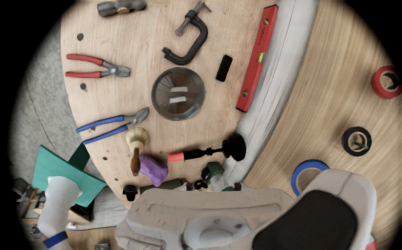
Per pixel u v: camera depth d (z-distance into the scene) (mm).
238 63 277
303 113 214
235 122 455
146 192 118
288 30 162
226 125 441
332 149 159
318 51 120
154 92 219
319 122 180
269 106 324
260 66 263
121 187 361
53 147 451
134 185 394
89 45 74
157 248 55
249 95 328
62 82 287
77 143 652
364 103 74
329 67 116
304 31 126
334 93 129
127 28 97
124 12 65
